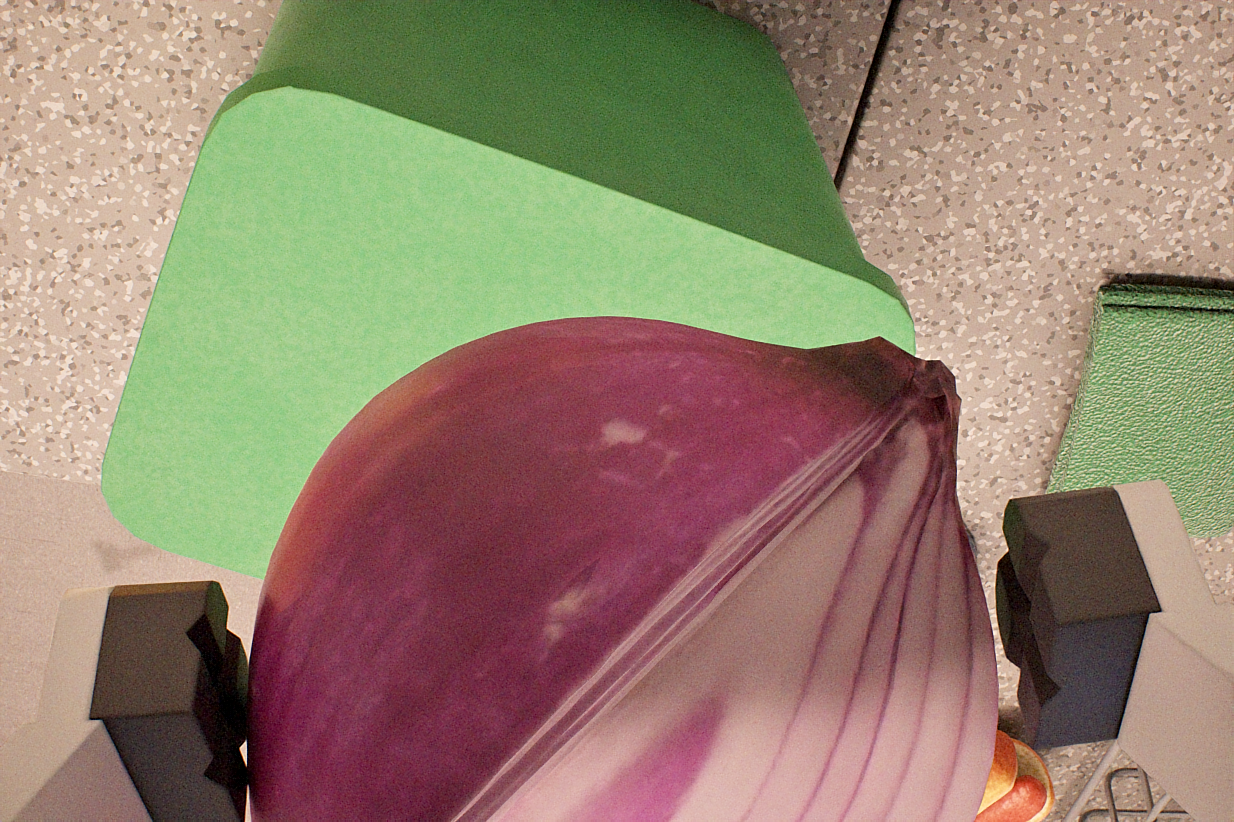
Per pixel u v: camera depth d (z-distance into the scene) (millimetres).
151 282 538
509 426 130
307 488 142
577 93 395
